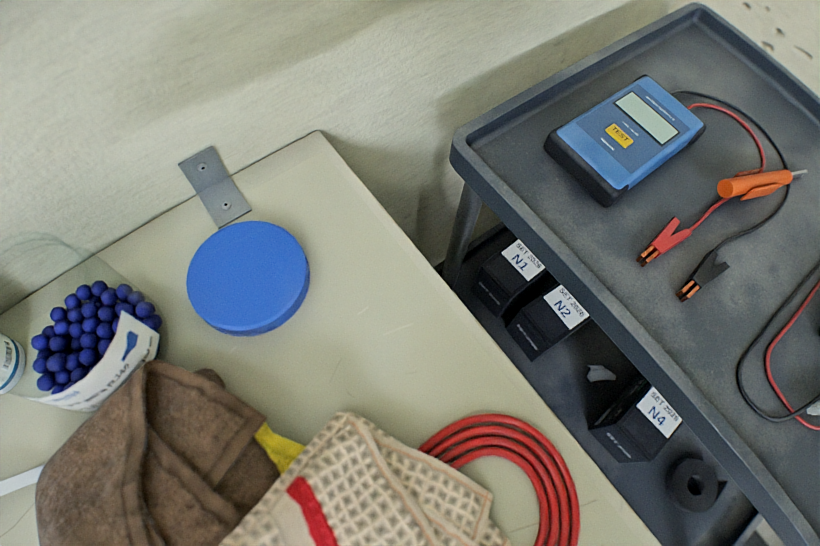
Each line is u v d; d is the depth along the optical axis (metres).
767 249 0.405
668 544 0.575
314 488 0.236
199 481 0.235
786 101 0.496
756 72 0.513
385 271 0.346
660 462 0.622
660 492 0.605
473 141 0.434
